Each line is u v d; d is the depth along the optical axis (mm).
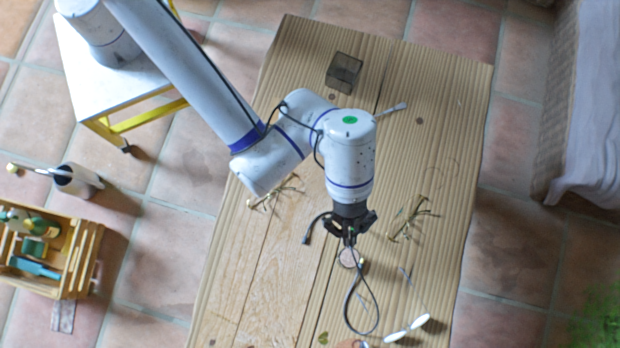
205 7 1895
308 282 1110
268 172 855
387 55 1245
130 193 1719
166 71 773
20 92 1823
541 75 1811
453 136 1192
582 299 1607
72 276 1493
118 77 1399
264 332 1084
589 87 1384
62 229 1676
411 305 1098
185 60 759
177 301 1626
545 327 1589
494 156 1735
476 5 1888
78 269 1528
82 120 1375
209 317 1093
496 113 1775
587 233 1662
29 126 1787
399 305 1098
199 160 1743
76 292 1538
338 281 1113
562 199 1547
